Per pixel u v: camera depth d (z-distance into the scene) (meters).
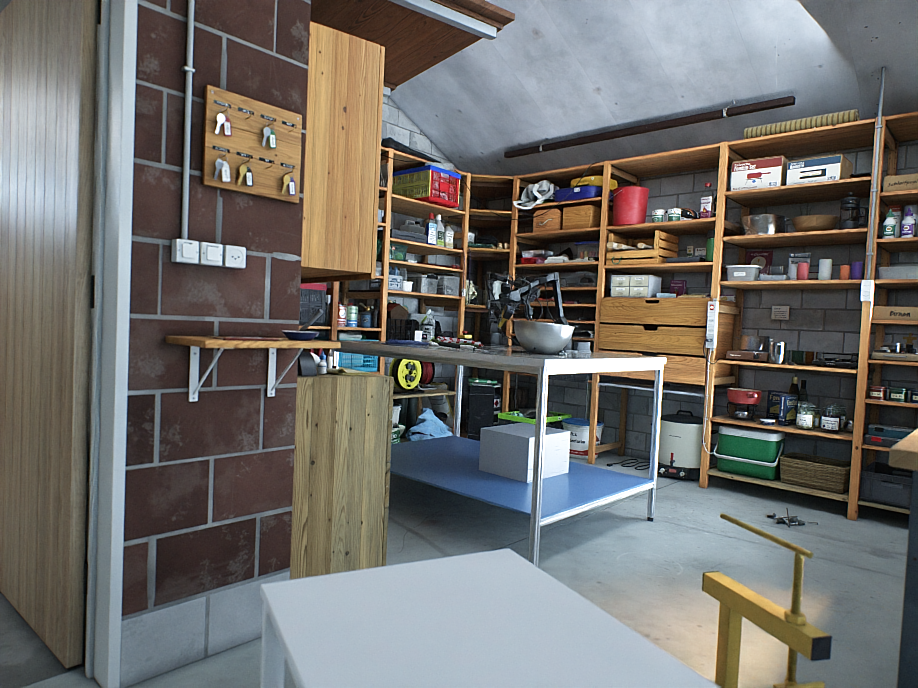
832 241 3.868
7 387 2.084
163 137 1.631
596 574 2.551
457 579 1.350
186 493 1.732
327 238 2.123
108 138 1.618
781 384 4.232
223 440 1.803
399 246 4.915
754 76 3.734
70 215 1.684
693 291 4.648
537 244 5.409
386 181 4.501
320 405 2.148
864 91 3.574
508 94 4.612
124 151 1.562
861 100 3.636
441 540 2.865
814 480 3.704
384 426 2.302
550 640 1.106
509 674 0.992
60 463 1.734
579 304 4.720
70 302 1.683
